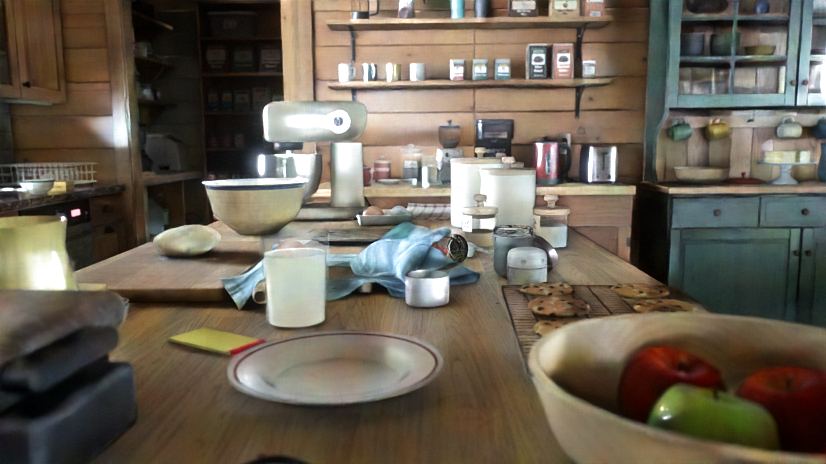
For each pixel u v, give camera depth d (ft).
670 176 12.504
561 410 1.311
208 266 3.773
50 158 12.621
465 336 2.640
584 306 2.740
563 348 1.706
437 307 3.096
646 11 12.139
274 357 2.235
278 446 1.708
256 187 5.216
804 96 11.291
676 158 12.457
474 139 11.822
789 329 1.749
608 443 1.208
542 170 11.307
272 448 1.698
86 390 1.515
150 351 2.490
